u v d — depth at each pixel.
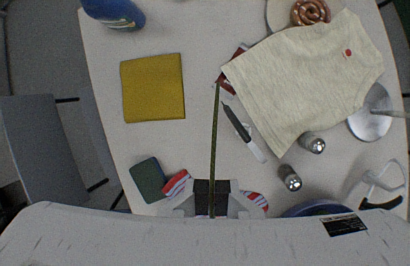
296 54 0.427
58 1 1.233
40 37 1.286
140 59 0.477
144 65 0.473
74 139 1.347
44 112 0.628
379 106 0.421
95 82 0.510
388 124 0.424
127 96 0.499
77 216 0.092
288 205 0.493
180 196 0.124
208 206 0.135
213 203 0.142
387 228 0.076
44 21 1.266
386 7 0.977
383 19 0.995
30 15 1.275
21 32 1.303
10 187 1.514
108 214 0.096
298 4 0.395
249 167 0.493
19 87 1.362
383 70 0.417
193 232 0.087
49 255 0.069
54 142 0.640
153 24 0.474
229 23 0.454
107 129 0.523
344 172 0.466
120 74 0.485
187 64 0.478
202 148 0.500
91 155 1.345
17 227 0.078
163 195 0.493
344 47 0.420
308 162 0.474
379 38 0.409
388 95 0.415
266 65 0.453
